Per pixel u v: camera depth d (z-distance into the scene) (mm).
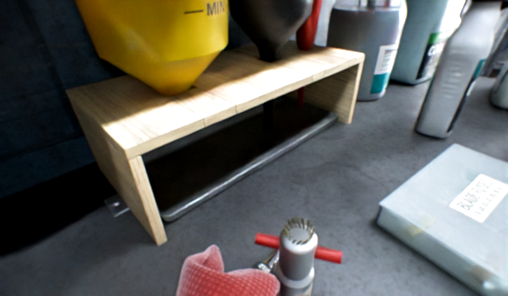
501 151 451
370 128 522
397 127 523
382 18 521
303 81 374
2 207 366
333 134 506
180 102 312
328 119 547
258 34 394
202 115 283
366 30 538
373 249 300
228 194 378
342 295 259
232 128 528
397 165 425
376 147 468
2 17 314
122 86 360
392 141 482
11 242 319
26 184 398
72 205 366
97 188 394
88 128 341
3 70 332
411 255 293
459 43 408
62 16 348
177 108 299
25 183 396
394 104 610
